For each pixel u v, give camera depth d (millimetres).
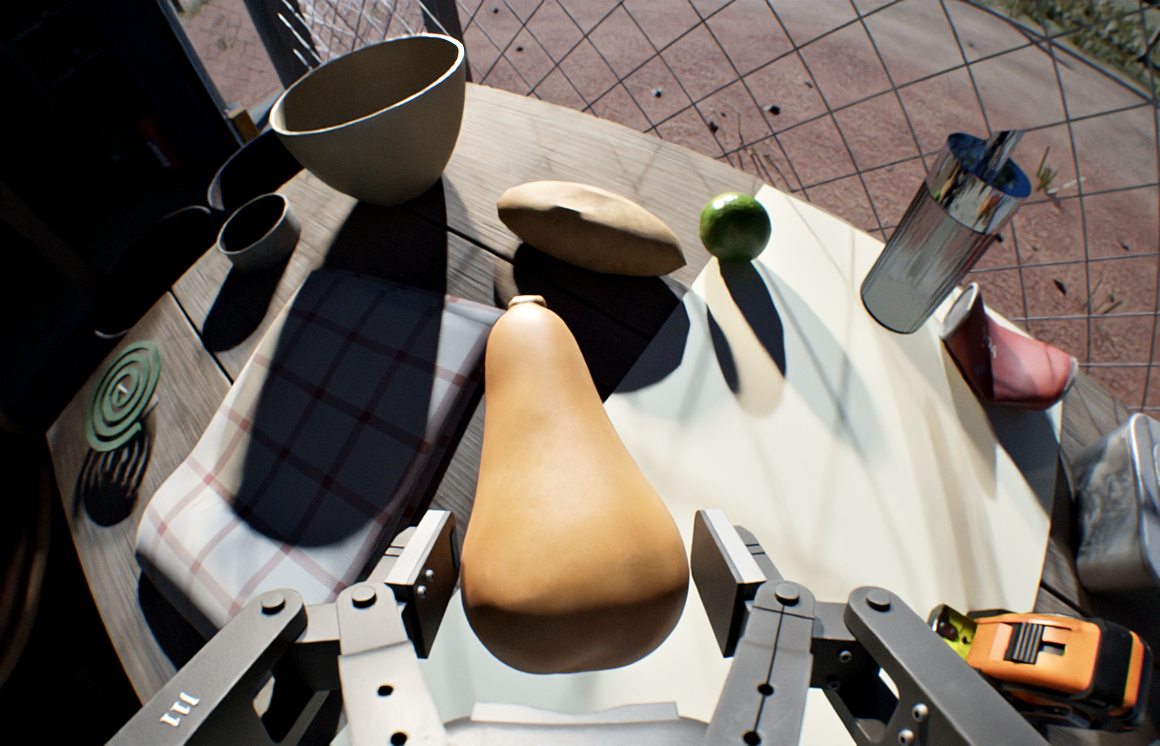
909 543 228
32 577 501
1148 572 138
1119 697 94
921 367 286
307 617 77
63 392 1295
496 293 346
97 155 1892
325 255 387
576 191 329
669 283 340
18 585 463
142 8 675
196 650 222
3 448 561
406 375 300
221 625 203
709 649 215
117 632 223
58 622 741
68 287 1656
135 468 291
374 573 96
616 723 54
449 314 324
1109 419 245
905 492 244
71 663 786
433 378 298
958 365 284
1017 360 257
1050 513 219
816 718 188
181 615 233
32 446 616
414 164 347
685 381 295
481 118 481
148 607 235
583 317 329
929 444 257
